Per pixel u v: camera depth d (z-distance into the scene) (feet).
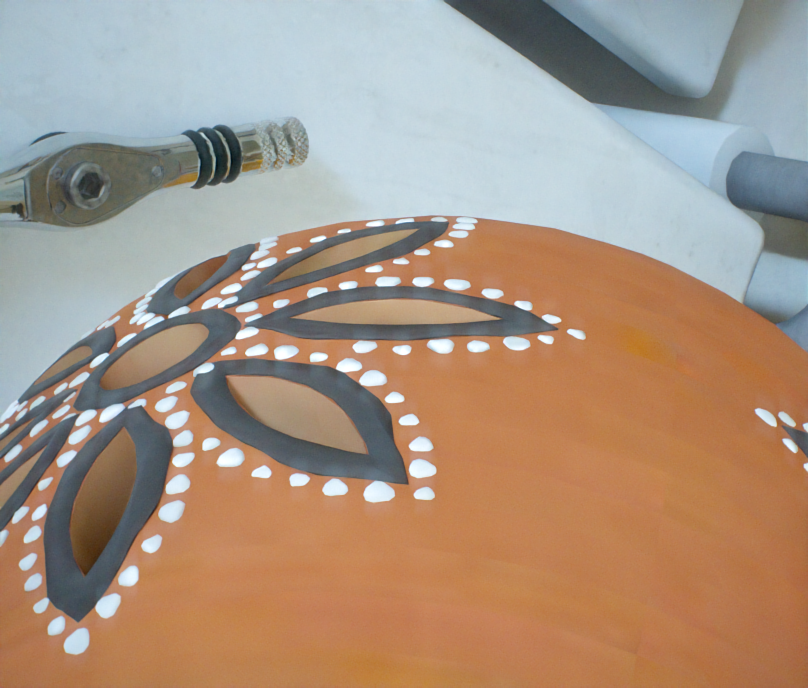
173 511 0.330
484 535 0.317
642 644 0.302
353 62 1.462
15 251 1.272
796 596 0.333
